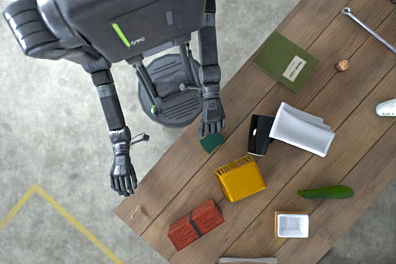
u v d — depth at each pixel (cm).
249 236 86.2
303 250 85.5
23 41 42.0
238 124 86.3
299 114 77.9
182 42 73.6
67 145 176.4
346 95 84.8
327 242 85.2
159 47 72.0
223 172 86.5
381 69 84.3
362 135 84.6
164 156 87.3
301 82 83.8
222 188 86.6
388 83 84.3
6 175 178.2
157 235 87.5
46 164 177.0
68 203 176.5
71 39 44.0
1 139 178.3
